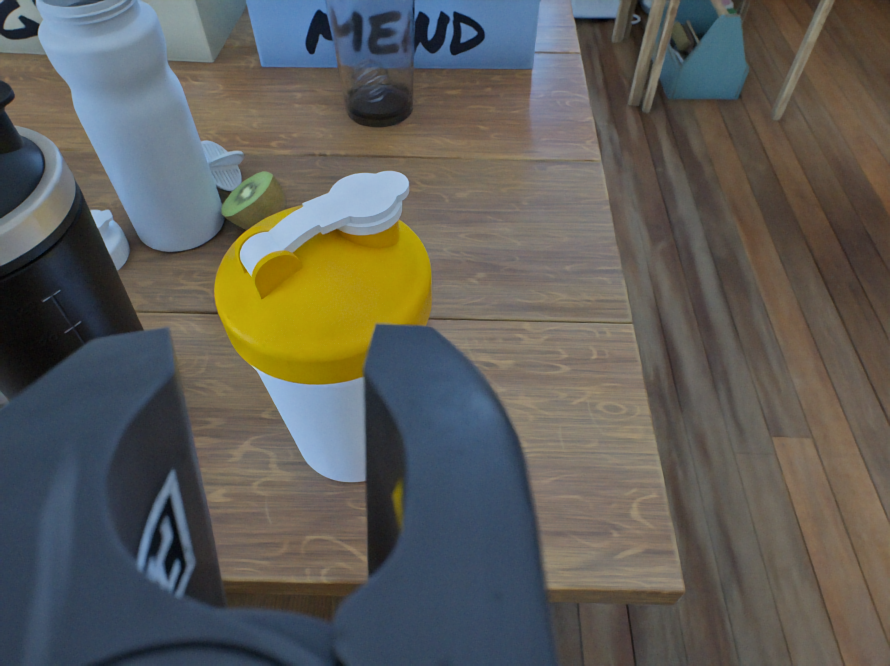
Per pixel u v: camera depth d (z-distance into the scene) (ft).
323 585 1.234
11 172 0.919
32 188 0.928
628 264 5.187
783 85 6.246
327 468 1.297
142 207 1.637
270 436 1.415
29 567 0.238
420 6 2.190
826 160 6.039
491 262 1.749
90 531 0.253
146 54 1.387
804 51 5.891
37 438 0.304
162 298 1.664
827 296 4.979
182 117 1.545
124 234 1.812
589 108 2.209
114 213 1.867
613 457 1.386
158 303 1.653
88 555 0.244
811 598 3.583
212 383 1.501
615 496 1.330
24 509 0.261
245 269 0.973
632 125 6.380
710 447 4.164
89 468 0.283
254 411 1.454
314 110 2.196
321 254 0.960
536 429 1.428
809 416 4.311
